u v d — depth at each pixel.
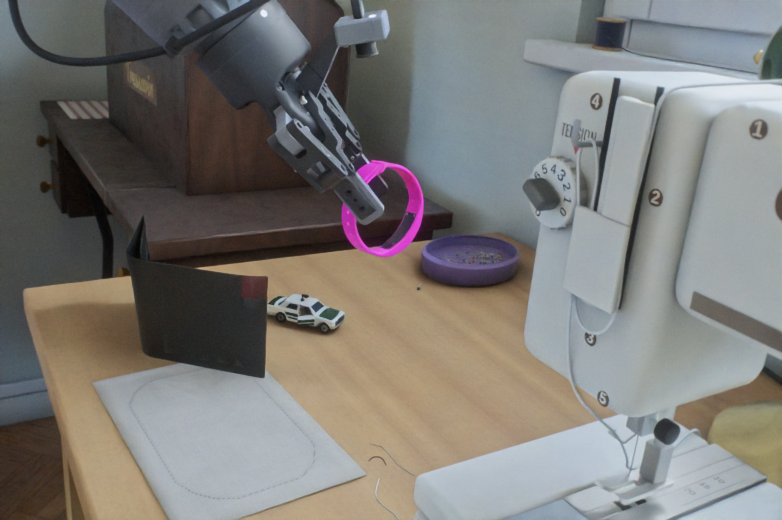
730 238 0.274
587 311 0.333
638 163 0.288
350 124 0.635
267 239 0.926
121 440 0.537
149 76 1.127
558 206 0.331
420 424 0.586
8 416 1.783
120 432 0.543
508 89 1.024
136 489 0.489
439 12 1.142
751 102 0.273
